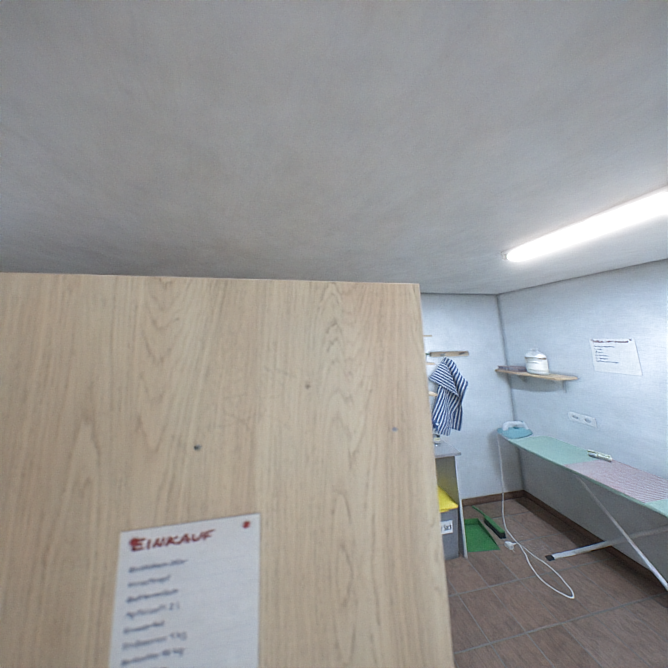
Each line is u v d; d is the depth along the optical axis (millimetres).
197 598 251
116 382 269
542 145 488
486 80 362
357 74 350
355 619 275
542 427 1866
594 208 736
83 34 300
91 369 267
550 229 879
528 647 1035
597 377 1533
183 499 263
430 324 2095
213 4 275
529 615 1153
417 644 282
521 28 301
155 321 286
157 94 375
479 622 1128
